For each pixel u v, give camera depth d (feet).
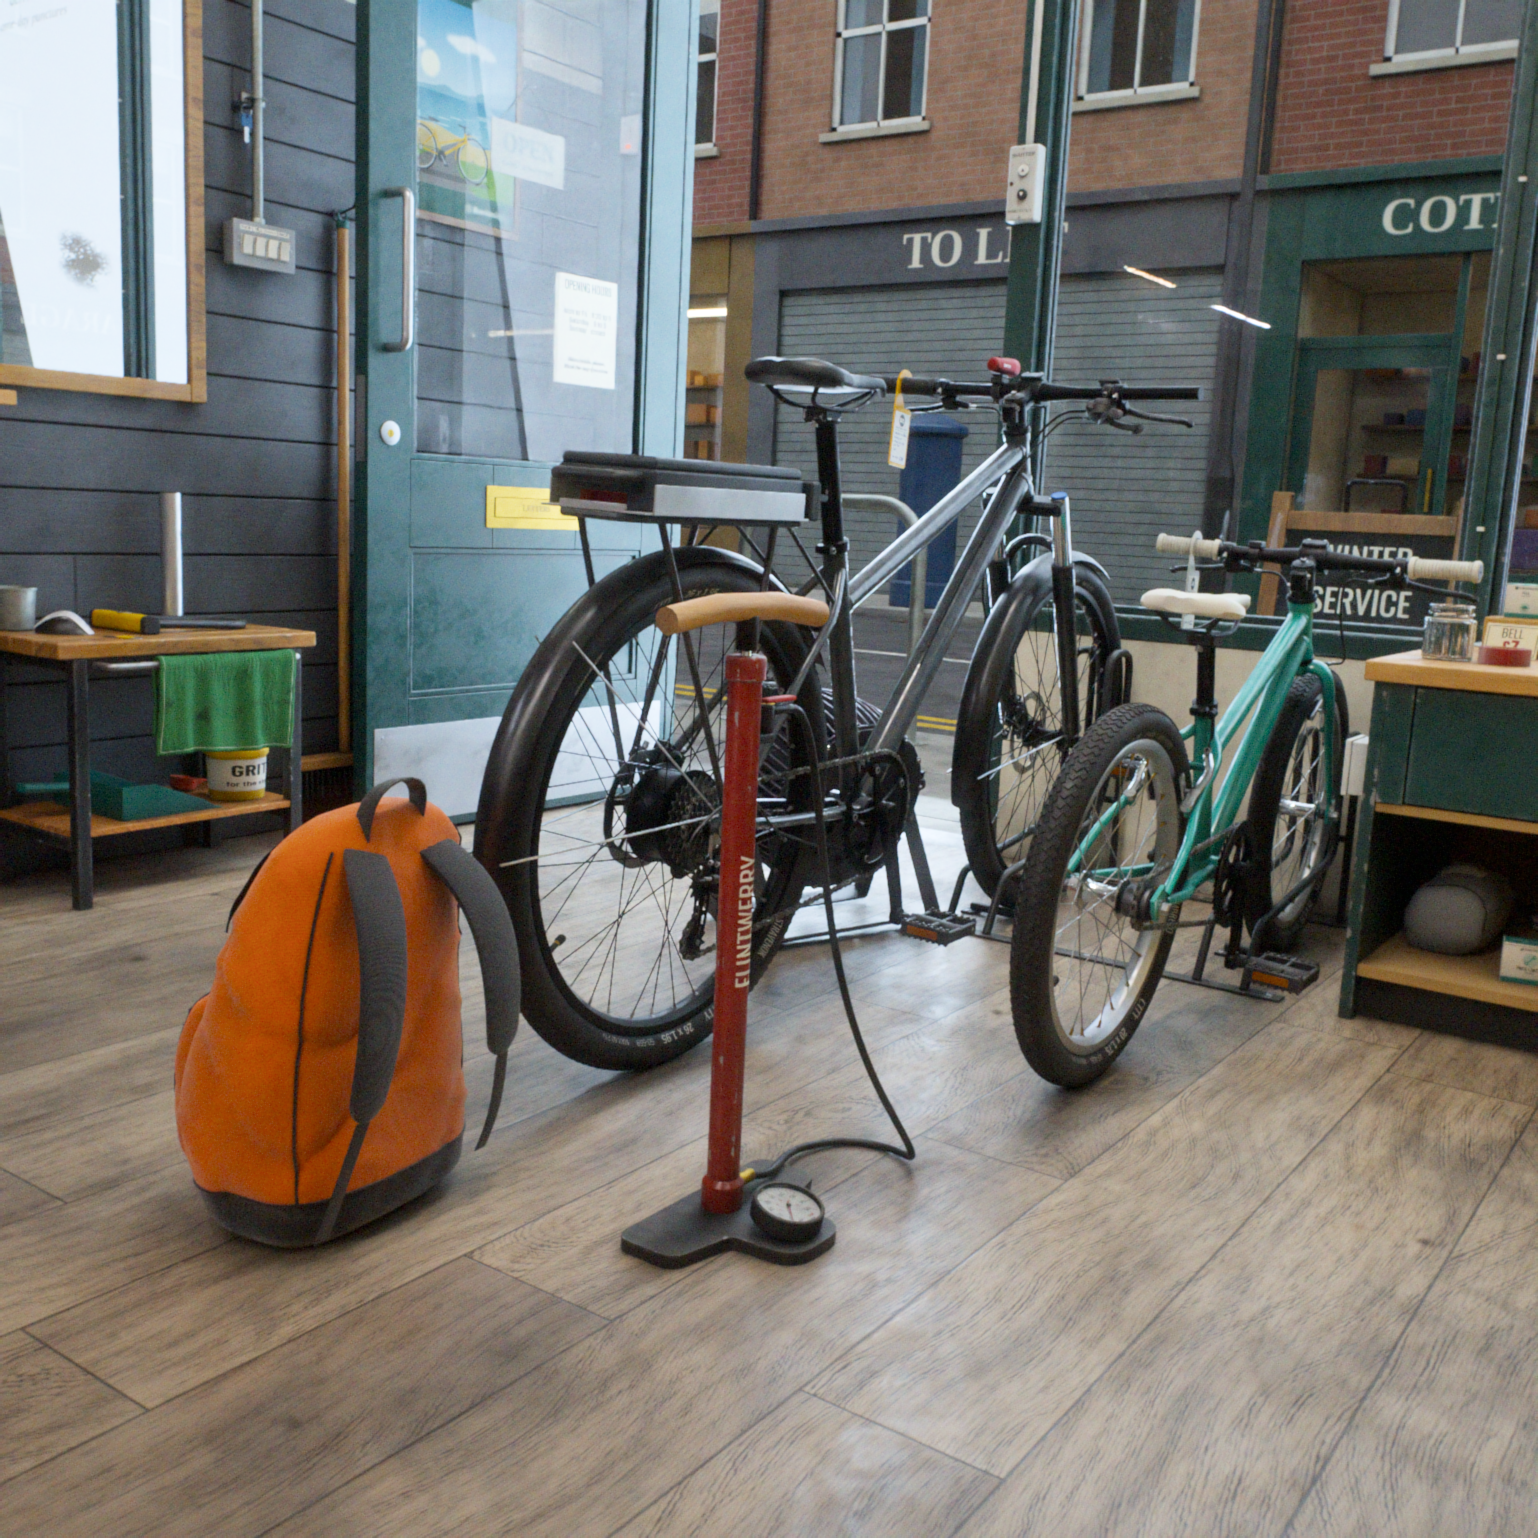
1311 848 8.983
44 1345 4.233
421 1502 3.644
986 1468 3.876
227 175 9.792
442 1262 4.795
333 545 10.852
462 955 8.037
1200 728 7.110
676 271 12.230
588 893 9.443
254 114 9.808
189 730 8.715
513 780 5.491
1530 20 8.580
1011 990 5.967
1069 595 8.733
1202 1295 4.807
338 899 4.674
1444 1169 5.863
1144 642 10.246
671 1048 6.574
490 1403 4.057
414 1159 5.049
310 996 4.641
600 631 5.742
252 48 9.748
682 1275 4.782
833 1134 5.929
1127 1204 5.432
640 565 5.923
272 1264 4.734
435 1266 4.768
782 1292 4.706
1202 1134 6.096
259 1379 4.118
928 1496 3.754
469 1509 3.627
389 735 10.552
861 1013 7.393
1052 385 8.379
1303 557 8.098
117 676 9.627
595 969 7.900
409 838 4.914
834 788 8.542
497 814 5.495
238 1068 4.645
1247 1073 6.812
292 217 10.224
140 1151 5.494
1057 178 10.397
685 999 6.753
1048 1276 4.884
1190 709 7.046
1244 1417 4.152
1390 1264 5.071
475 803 11.272
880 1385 4.225
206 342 9.824
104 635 8.742
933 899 9.081
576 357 11.557
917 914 7.628
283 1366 4.184
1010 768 10.927
